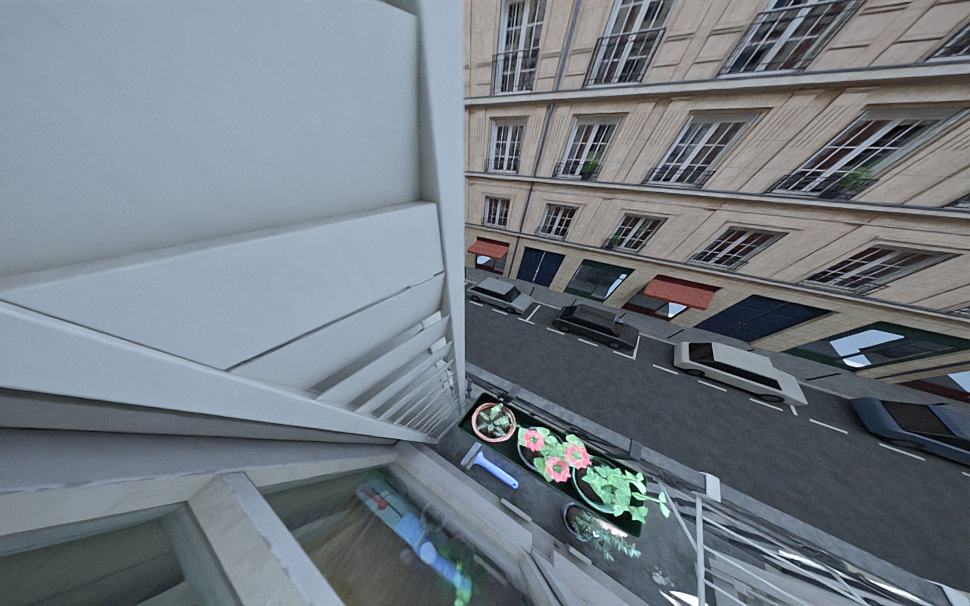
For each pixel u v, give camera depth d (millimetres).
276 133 55
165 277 53
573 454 379
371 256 93
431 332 187
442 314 194
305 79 52
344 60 54
